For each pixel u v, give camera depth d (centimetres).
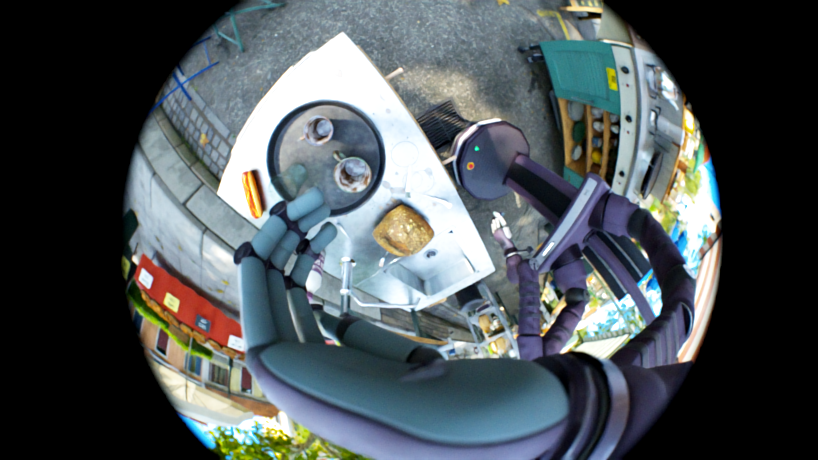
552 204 79.4
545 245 58.4
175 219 36.6
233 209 86.1
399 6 39.0
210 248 62.9
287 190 36.5
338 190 41.0
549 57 49.2
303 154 32.2
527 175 95.2
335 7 29.5
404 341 7.3
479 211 165.5
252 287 5.1
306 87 22.5
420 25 51.9
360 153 36.2
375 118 31.9
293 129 27.5
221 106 42.2
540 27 44.2
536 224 203.9
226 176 26.7
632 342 6.7
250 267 5.6
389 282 73.6
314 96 24.6
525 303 47.0
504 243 65.1
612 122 49.3
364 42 55.0
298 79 20.6
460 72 78.8
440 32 56.8
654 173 37.8
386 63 68.4
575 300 47.8
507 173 111.3
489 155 100.0
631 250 37.5
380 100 29.4
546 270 61.3
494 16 44.7
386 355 6.5
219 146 60.0
